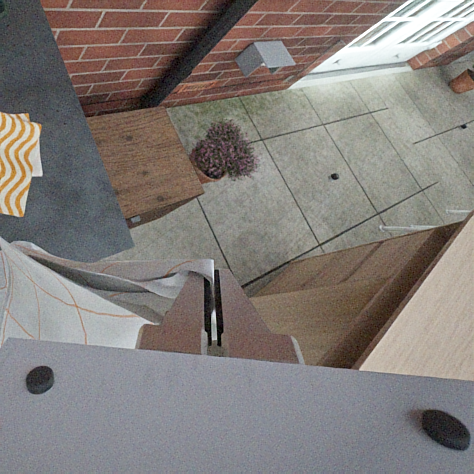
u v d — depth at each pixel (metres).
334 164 2.255
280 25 1.521
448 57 3.410
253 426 0.066
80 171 0.559
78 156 0.569
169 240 1.564
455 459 0.058
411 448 0.060
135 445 0.065
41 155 0.545
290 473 0.058
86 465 0.062
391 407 0.067
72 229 0.514
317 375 0.075
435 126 3.018
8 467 0.063
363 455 0.060
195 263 0.141
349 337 0.906
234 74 1.829
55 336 0.243
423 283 0.908
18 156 0.525
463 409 0.066
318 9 1.516
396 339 0.792
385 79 3.043
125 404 0.073
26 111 0.569
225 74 1.786
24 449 0.066
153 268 0.161
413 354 0.792
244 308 0.113
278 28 1.540
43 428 0.070
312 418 0.067
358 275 1.215
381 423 0.065
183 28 1.266
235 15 1.172
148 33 1.214
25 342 0.092
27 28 0.643
